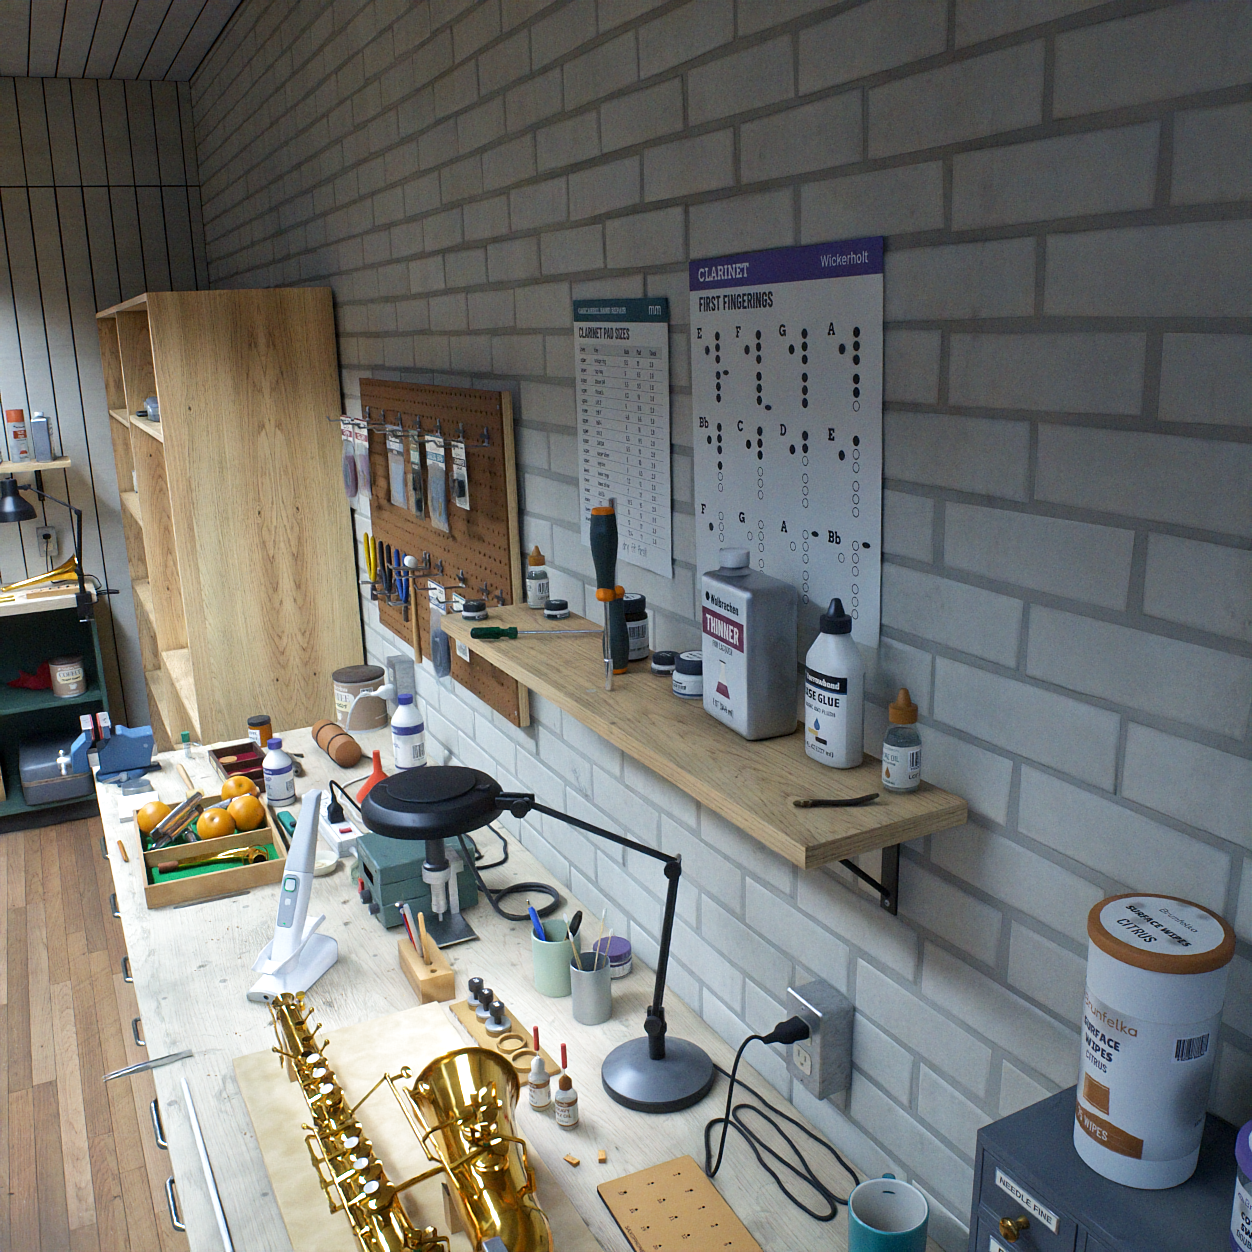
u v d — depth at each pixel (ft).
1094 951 2.649
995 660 3.402
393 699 9.093
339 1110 4.212
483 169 6.324
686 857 5.358
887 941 4.065
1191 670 2.804
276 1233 4.112
